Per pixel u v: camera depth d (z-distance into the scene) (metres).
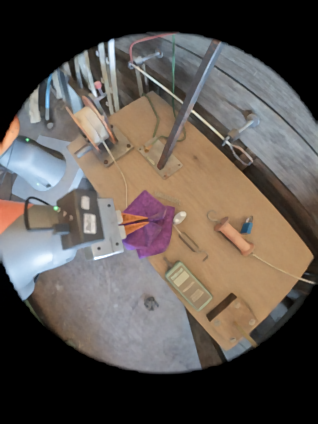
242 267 0.459
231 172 0.535
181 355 1.018
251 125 0.358
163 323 1.087
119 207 0.512
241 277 0.452
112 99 1.250
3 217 0.150
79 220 0.157
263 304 0.428
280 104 0.267
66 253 0.207
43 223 0.186
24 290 0.164
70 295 1.141
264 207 0.503
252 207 0.504
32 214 0.183
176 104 0.731
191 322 0.851
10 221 0.156
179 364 0.995
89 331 1.070
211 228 0.490
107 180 0.536
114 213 0.292
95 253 0.243
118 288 1.155
